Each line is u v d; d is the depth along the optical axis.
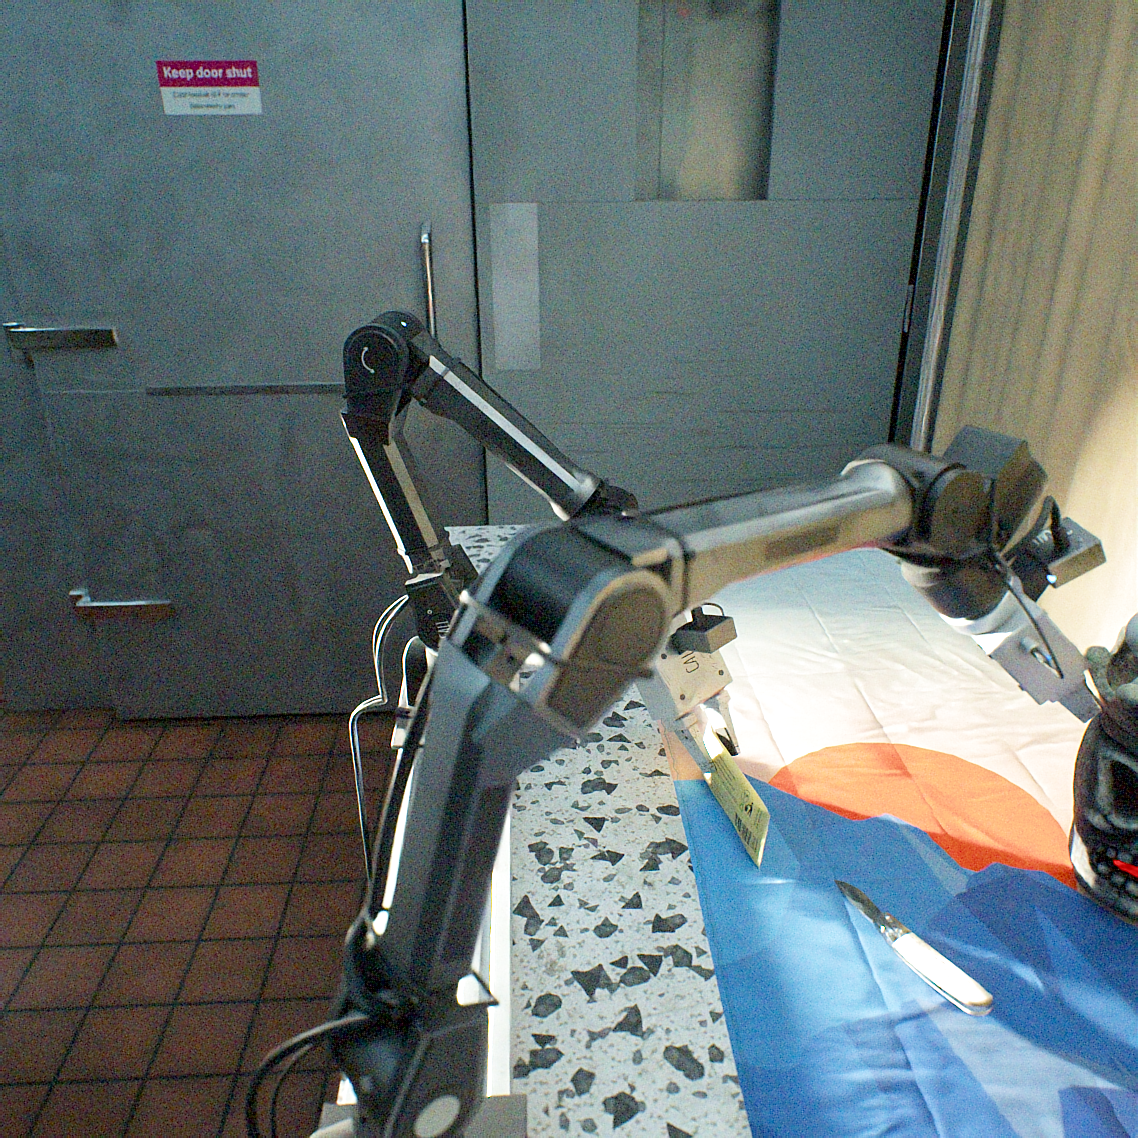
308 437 2.319
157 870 2.121
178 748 2.526
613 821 1.008
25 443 2.382
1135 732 0.813
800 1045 0.765
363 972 0.563
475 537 1.677
